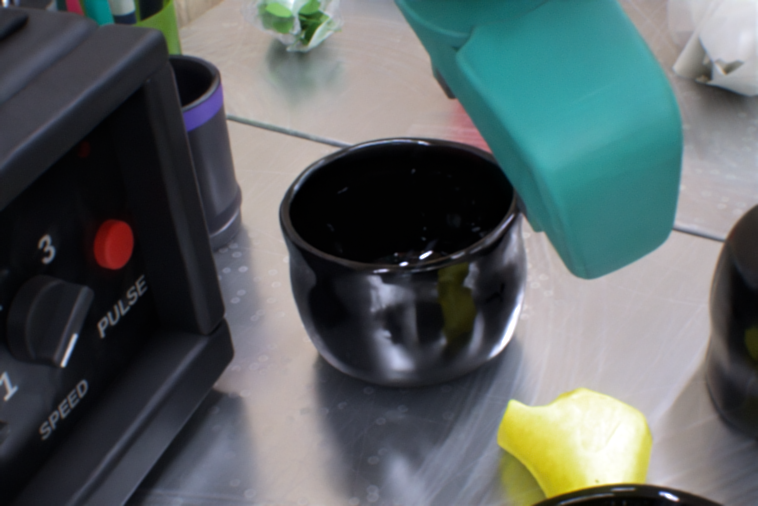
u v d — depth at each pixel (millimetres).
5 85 501
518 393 622
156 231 585
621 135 391
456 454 592
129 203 581
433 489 575
